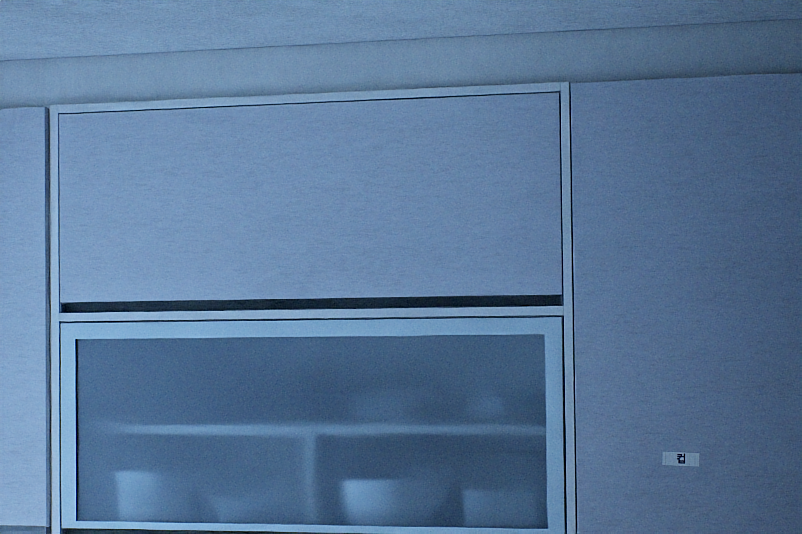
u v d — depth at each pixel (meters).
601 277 3.058
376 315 3.155
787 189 2.985
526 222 3.093
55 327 3.306
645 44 3.082
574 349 3.079
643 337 3.037
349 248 3.171
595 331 3.058
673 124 3.036
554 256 3.079
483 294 3.108
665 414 3.024
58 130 3.320
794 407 2.971
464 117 3.127
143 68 3.312
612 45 3.096
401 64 3.189
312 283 3.186
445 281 3.126
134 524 3.255
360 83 3.207
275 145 3.211
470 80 3.157
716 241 3.012
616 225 3.054
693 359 3.015
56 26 3.007
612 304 3.052
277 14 2.917
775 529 2.972
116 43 3.193
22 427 3.316
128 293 3.273
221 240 3.231
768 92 2.998
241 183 3.225
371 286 3.159
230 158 3.232
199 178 3.246
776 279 2.985
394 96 3.159
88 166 3.300
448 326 3.121
